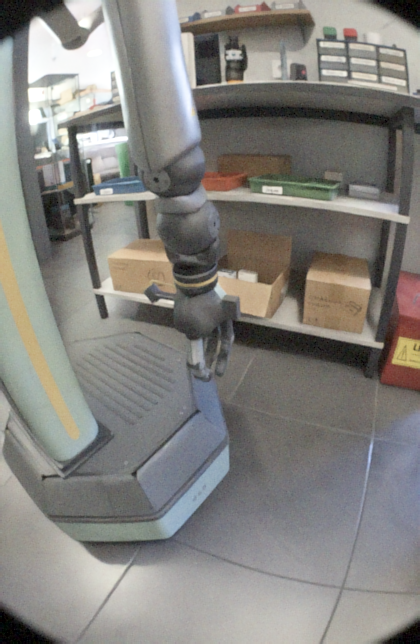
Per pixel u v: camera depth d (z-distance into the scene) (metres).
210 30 0.881
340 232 1.216
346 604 0.418
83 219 1.142
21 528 0.570
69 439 0.472
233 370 1.080
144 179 0.306
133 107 0.245
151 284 0.475
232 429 0.871
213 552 0.569
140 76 0.220
